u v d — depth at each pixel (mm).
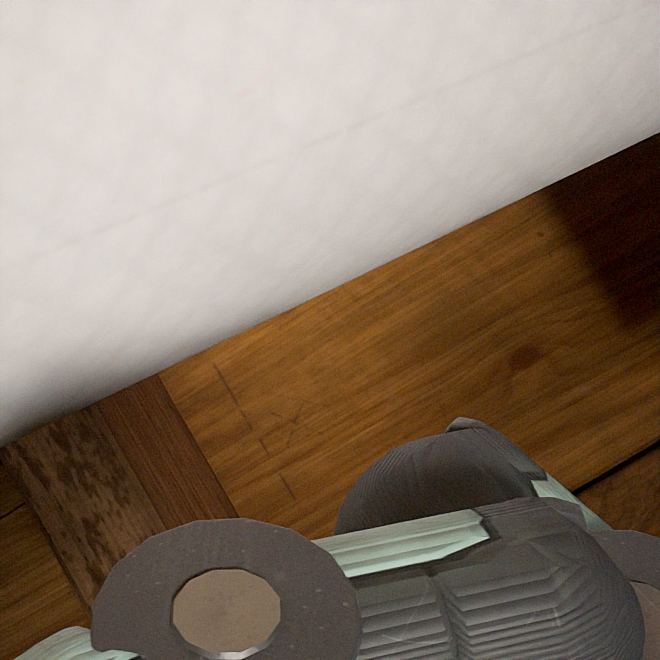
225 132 207
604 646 125
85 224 198
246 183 214
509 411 729
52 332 205
